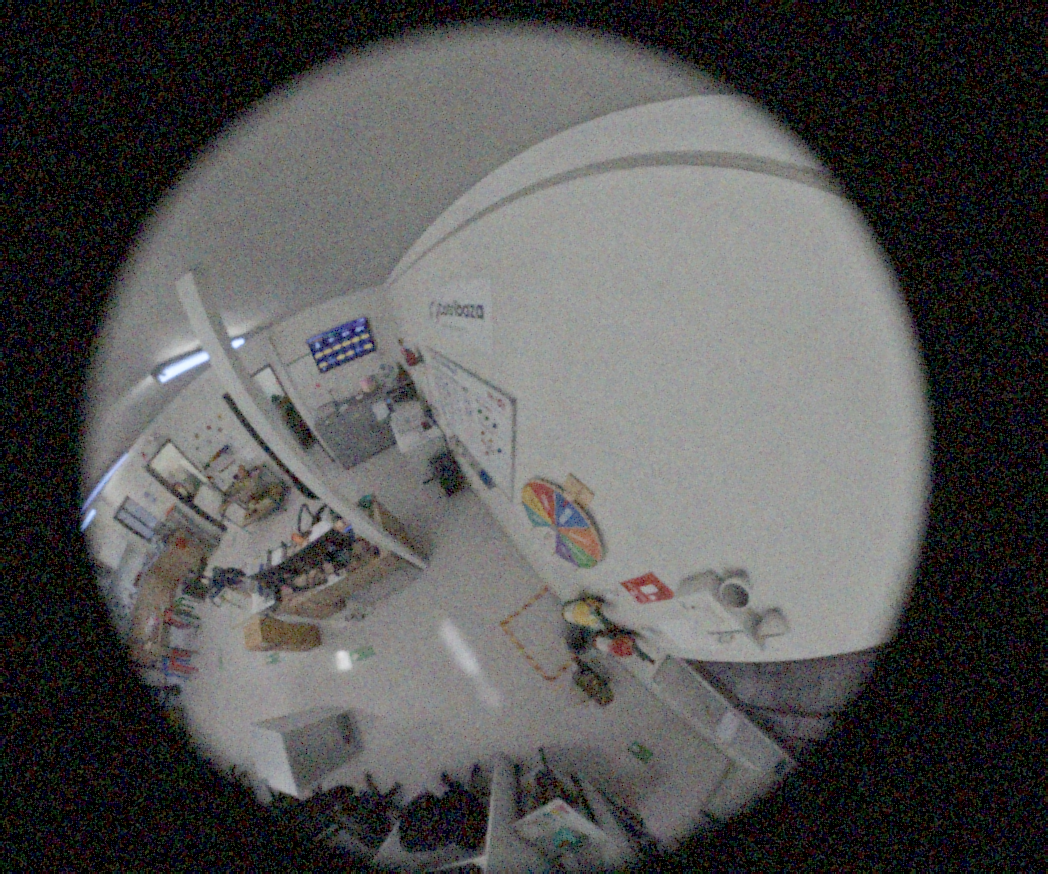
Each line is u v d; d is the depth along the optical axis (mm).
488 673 1085
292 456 504
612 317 303
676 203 89
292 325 1367
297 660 735
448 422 1814
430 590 1621
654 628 533
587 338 376
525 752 517
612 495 525
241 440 1416
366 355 2346
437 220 455
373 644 1142
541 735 635
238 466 1409
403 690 878
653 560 459
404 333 1972
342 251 469
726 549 247
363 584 1303
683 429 285
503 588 1666
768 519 158
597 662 1082
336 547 1008
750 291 91
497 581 1716
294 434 2929
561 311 389
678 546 368
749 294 94
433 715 747
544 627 1382
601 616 691
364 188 159
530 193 228
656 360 276
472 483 2215
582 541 693
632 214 149
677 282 173
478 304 621
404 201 278
